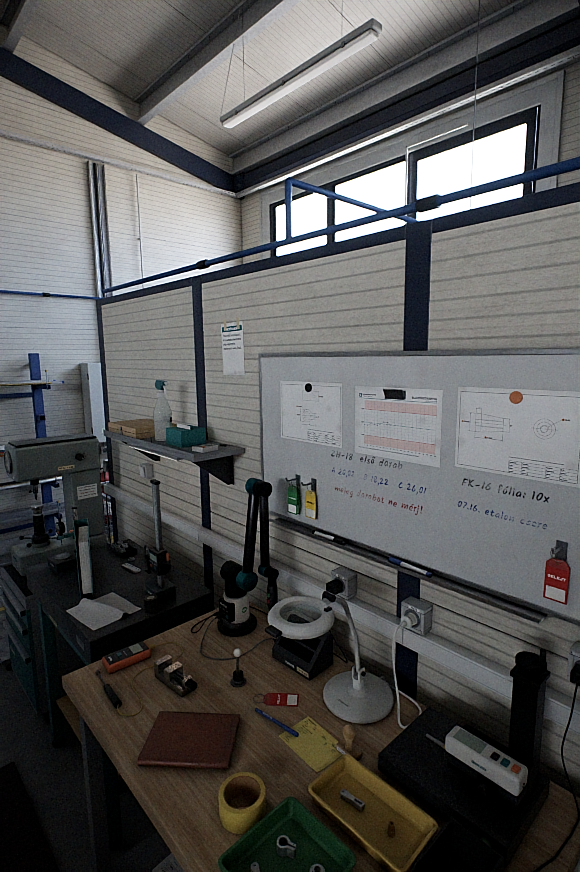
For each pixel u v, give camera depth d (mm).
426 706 1423
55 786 2077
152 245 5219
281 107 4727
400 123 4028
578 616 1071
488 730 1282
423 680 1420
